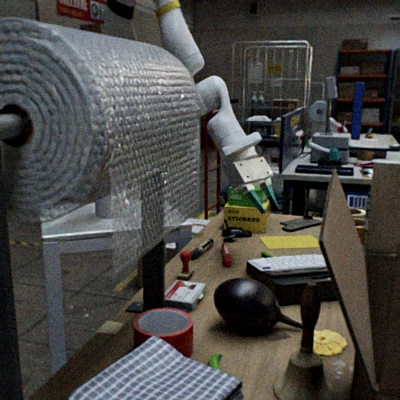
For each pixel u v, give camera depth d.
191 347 0.746
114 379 0.569
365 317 0.431
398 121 9.178
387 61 9.356
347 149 2.891
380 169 0.638
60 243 1.248
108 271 3.333
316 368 0.632
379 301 0.649
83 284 3.116
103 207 1.387
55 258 1.251
